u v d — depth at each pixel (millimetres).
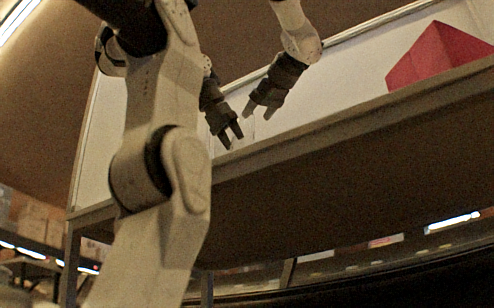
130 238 645
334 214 1263
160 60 775
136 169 678
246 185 1055
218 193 1101
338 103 1754
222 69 4384
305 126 834
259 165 886
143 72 808
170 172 656
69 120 5206
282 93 1146
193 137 709
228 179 929
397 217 1315
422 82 695
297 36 984
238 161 929
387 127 731
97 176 1513
